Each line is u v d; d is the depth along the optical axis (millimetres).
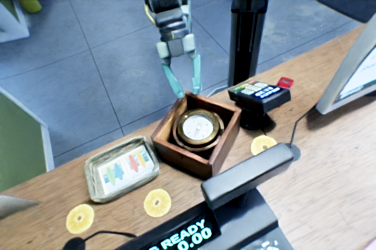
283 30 2355
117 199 634
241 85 691
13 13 2820
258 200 485
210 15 2651
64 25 2894
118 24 2776
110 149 666
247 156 656
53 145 1917
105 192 641
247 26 1103
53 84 2328
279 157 350
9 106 1646
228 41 2367
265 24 2442
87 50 2570
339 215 549
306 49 2168
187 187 628
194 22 2616
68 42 2693
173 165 668
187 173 650
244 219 469
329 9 2426
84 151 1849
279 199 583
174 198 616
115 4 3034
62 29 2851
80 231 592
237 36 1158
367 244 518
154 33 2594
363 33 419
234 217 473
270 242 465
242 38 1162
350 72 467
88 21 2887
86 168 641
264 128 699
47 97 2236
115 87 2202
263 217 467
